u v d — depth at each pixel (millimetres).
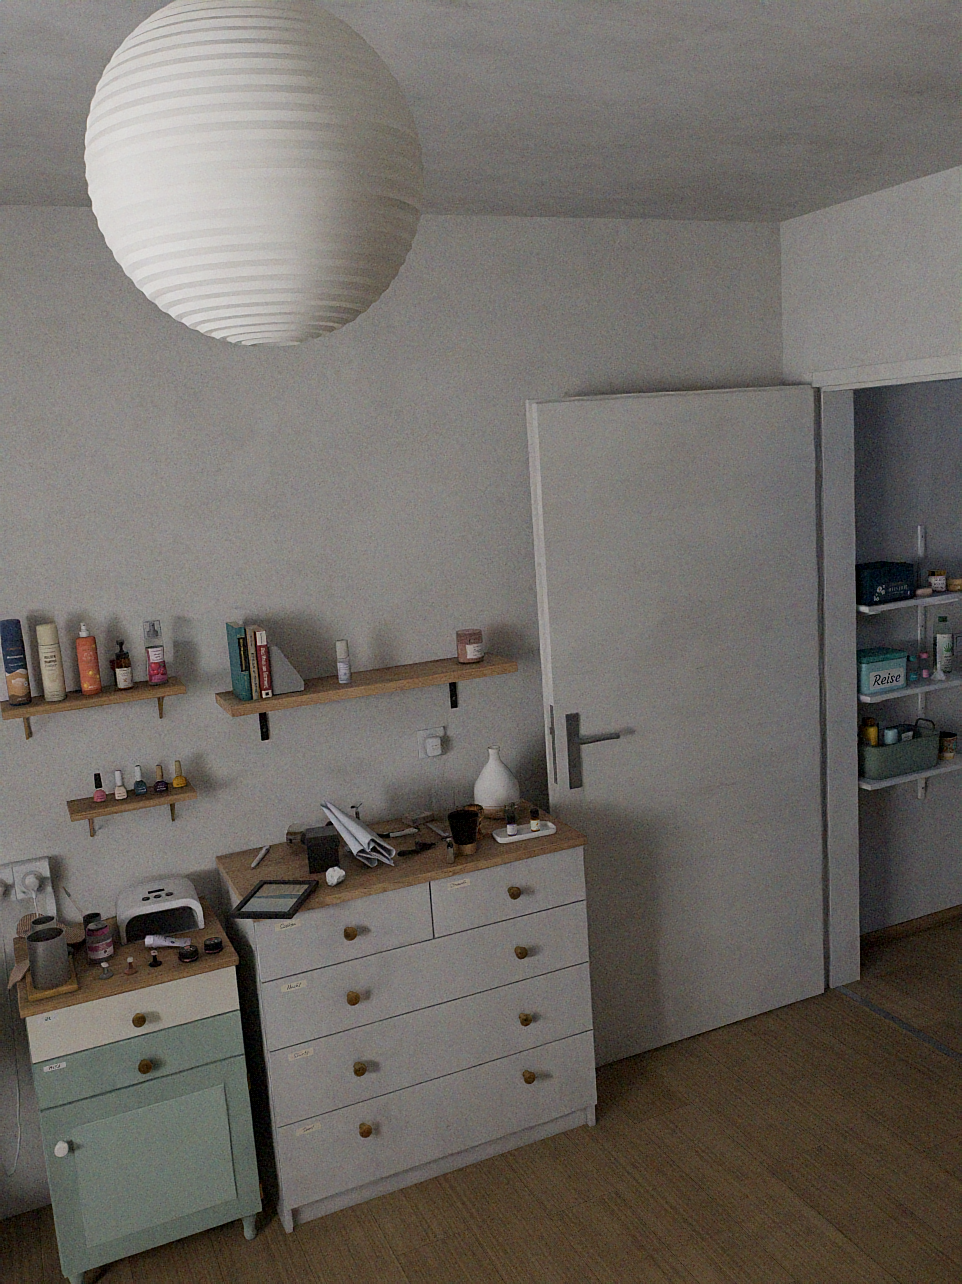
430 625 3199
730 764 3473
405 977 2806
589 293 3279
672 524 3274
